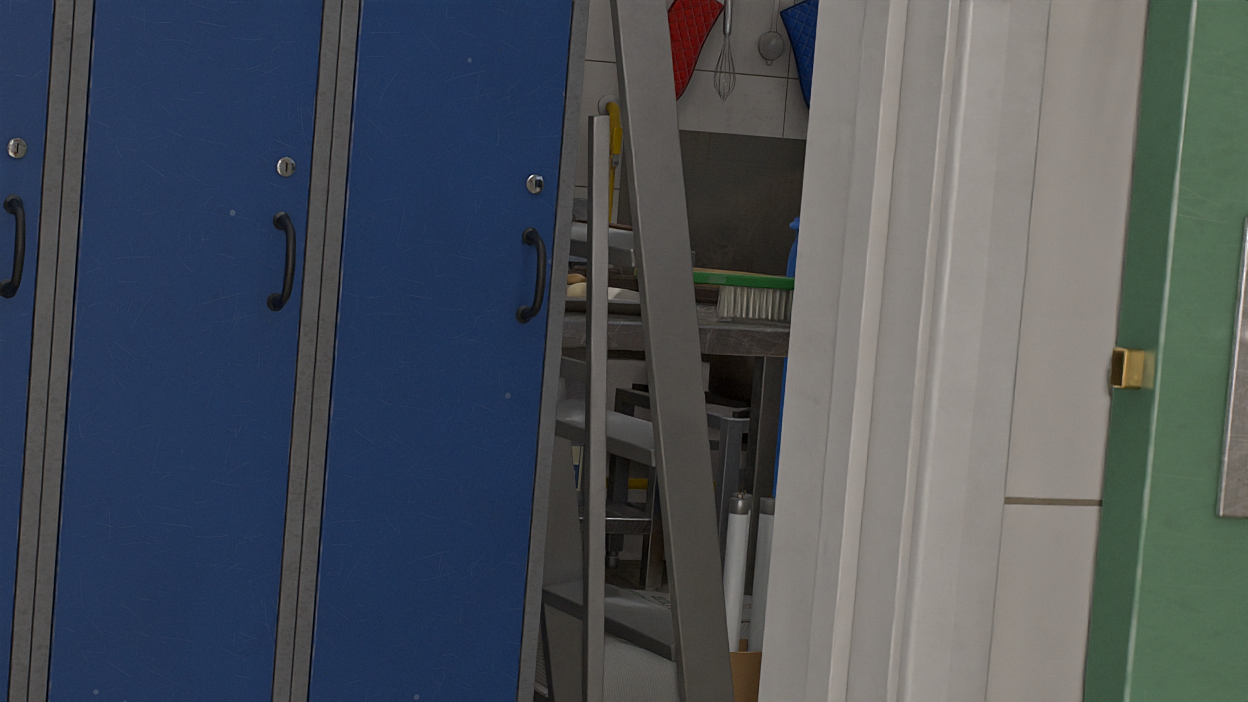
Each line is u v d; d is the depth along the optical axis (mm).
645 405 7214
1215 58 1501
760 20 7502
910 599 1701
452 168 3486
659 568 6863
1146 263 1520
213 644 3428
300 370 3436
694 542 3669
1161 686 1528
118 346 3345
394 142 3453
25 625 3335
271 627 3455
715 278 4282
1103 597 1543
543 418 3567
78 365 3329
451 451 3523
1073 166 1722
